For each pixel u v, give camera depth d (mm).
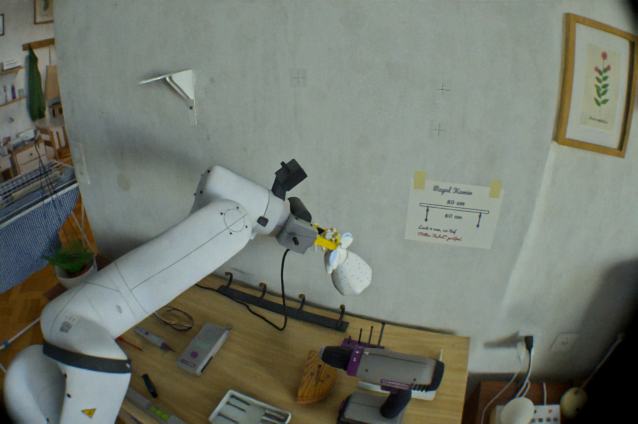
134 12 828
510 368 800
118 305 343
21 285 1830
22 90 2662
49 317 288
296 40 681
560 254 634
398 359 453
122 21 858
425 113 626
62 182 1366
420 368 431
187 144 907
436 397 576
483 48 531
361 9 603
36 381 266
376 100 659
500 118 562
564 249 626
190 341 770
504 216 619
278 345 770
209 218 422
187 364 673
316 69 687
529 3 455
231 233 429
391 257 771
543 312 698
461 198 650
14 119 2701
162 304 392
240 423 552
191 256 389
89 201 1281
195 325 825
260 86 754
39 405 246
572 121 521
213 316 861
